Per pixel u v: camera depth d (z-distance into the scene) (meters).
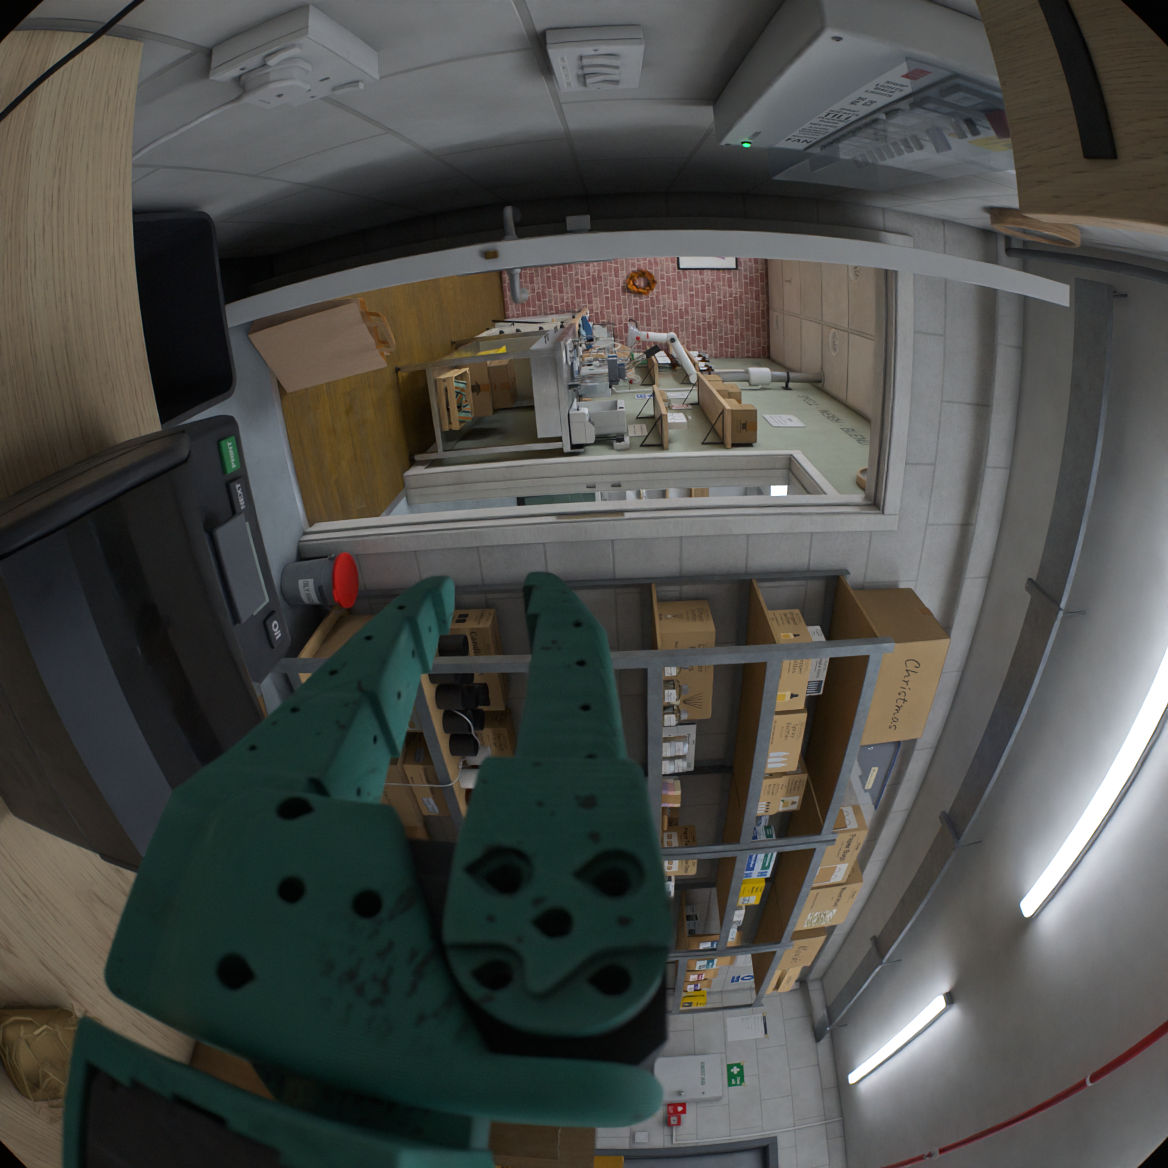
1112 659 1.218
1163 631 0.986
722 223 1.458
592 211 1.477
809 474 2.704
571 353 3.120
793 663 1.778
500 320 5.424
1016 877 1.595
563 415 3.086
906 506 1.866
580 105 0.600
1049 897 1.338
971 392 1.642
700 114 0.644
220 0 0.157
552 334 3.619
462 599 2.131
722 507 1.965
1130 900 0.933
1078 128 0.121
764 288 5.725
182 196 0.578
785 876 2.642
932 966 2.089
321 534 2.062
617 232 0.783
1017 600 1.771
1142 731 0.996
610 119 0.676
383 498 2.867
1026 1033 1.200
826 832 2.032
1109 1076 0.645
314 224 1.196
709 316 5.934
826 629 2.103
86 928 0.187
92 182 0.180
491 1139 0.204
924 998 2.077
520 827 0.055
